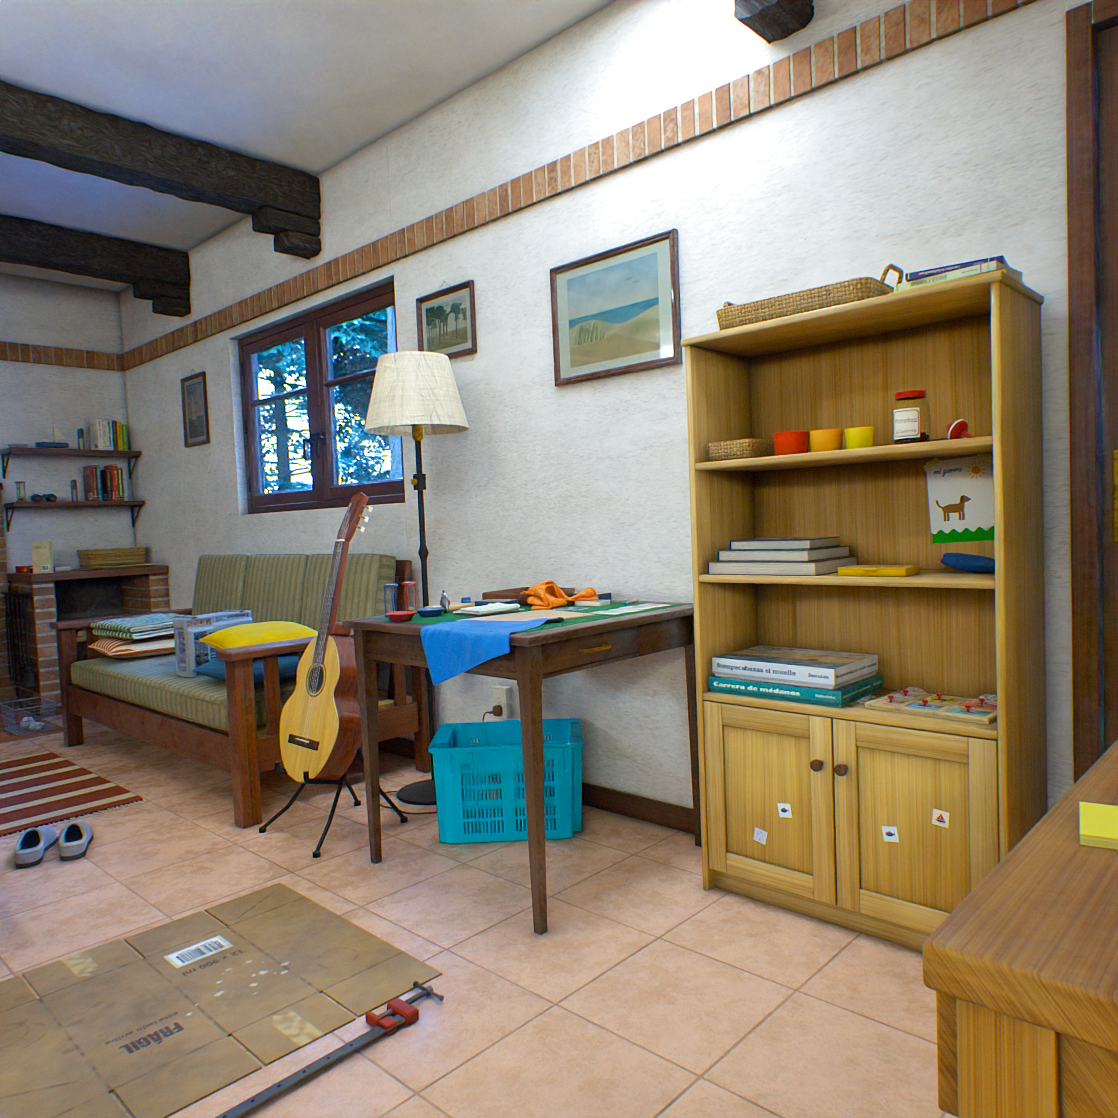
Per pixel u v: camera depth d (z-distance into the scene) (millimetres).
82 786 3406
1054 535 1914
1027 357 1807
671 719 2687
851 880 1962
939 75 2018
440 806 2646
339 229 3776
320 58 2911
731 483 2315
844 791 1960
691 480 2193
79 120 3143
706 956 1909
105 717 3740
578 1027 1662
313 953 1989
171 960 1984
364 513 3784
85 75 2957
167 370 5119
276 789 3285
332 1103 1471
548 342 2947
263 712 3018
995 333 1677
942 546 2056
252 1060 1594
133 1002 1811
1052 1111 446
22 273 5097
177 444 5089
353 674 2727
